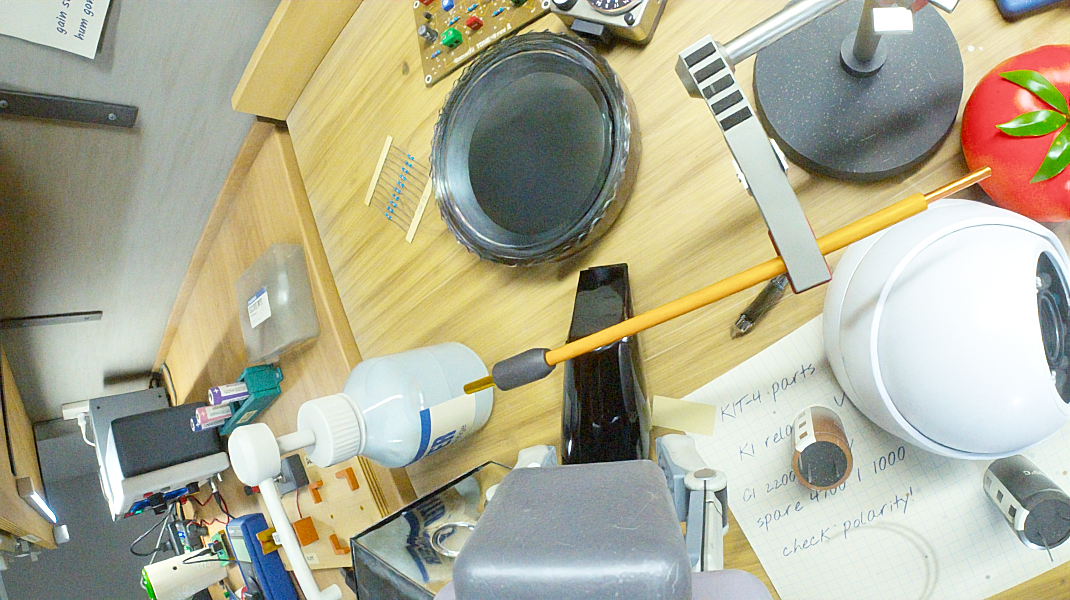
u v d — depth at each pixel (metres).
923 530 0.131
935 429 0.092
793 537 0.164
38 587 0.934
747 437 0.176
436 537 0.184
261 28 0.313
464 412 0.232
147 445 0.461
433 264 0.280
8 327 0.425
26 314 0.435
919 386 0.092
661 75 0.187
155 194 0.409
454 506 0.209
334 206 0.343
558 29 0.216
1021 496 0.093
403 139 0.290
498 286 0.250
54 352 0.541
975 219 0.090
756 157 0.088
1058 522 0.082
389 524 0.190
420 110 0.279
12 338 0.453
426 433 0.208
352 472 0.333
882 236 0.124
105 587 1.095
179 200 0.438
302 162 0.371
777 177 0.086
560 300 0.228
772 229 0.089
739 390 0.177
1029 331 0.069
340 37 0.331
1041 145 0.080
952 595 0.122
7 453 0.357
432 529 0.188
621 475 0.051
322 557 0.388
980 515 0.118
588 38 0.198
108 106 0.287
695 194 0.184
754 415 0.174
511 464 0.254
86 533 1.133
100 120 0.293
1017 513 0.091
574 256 0.221
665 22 0.183
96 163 0.330
